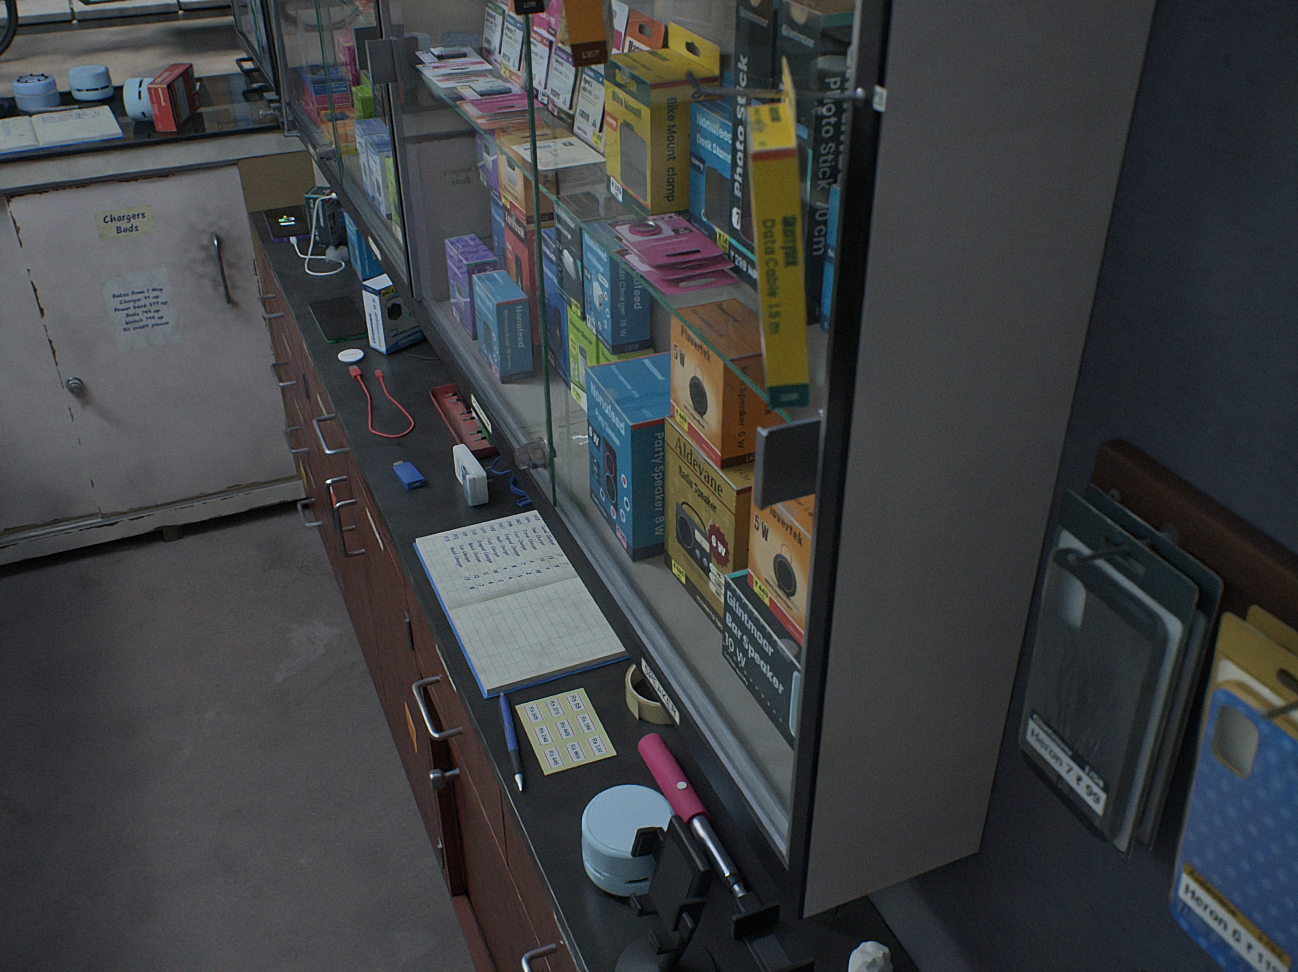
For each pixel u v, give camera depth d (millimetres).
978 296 618
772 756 944
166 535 2851
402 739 2050
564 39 1253
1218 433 594
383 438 1751
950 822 853
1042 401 675
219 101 2620
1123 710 624
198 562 2792
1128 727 623
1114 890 751
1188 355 601
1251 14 526
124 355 2599
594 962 1025
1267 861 555
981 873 893
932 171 568
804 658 740
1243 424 579
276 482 2883
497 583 1445
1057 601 667
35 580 2740
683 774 1171
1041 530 731
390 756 2277
